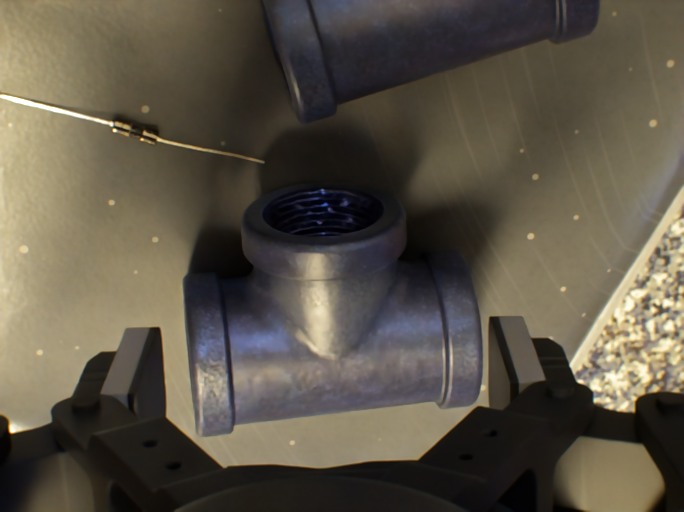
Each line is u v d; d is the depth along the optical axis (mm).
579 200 349
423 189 342
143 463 216
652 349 1000
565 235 353
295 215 330
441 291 320
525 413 240
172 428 227
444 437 221
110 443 223
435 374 321
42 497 244
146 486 209
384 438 370
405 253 349
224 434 326
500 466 211
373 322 316
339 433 367
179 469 213
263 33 319
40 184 325
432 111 333
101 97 319
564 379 266
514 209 348
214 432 322
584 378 1001
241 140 329
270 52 321
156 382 283
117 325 344
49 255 333
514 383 256
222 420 317
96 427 240
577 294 363
